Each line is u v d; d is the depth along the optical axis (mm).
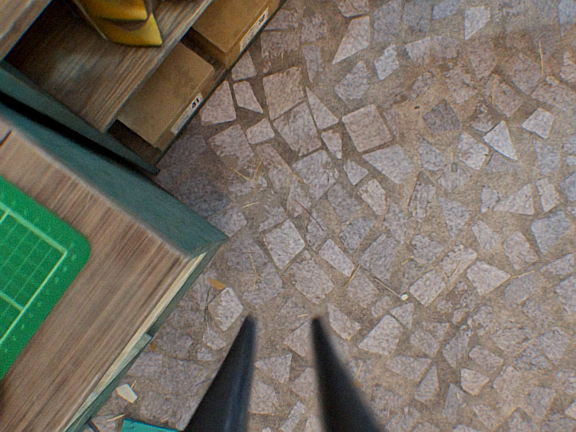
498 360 1125
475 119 1135
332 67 1099
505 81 1148
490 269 1129
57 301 255
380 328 1095
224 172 1065
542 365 1138
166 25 642
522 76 1152
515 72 1150
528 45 1158
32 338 255
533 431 1134
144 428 1018
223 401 94
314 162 1087
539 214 1150
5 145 256
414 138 1117
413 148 1116
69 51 626
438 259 1117
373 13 1114
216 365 1053
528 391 1135
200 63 856
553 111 1162
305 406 1073
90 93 628
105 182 433
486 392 1122
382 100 1110
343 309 1089
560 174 1159
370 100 1107
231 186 1064
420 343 1105
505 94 1143
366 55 1109
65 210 259
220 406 92
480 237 1128
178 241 407
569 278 1152
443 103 1126
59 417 255
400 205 1110
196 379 1046
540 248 1146
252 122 1075
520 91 1152
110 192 395
